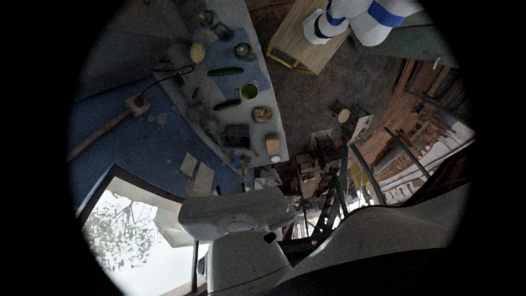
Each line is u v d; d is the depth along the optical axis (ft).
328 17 0.324
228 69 0.997
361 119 3.354
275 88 3.805
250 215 0.357
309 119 5.212
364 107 4.201
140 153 0.466
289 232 9.103
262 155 2.834
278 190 0.573
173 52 0.543
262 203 0.463
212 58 0.861
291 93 4.012
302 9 0.485
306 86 3.700
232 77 1.190
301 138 6.397
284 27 0.781
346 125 5.557
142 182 0.465
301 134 6.111
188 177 1.222
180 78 0.875
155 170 0.642
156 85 0.621
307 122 5.378
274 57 2.420
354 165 11.768
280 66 2.999
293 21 0.679
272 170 4.671
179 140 1.175
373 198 19.744
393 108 3.662
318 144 5.934
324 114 4.920
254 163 3.147
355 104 4.149
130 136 0.348
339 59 2.384
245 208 0.414
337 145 7.288
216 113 1.665
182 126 1.265
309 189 18.956
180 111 1.164
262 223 0.361
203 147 1.818
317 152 6.470
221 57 0.889
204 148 1.846
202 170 1.618
